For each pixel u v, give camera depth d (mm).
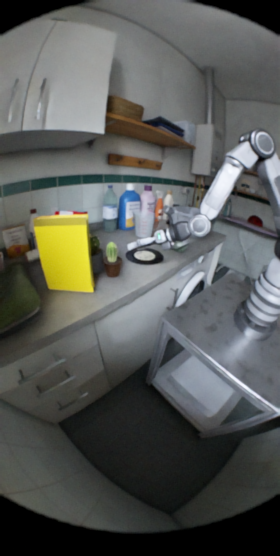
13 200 600
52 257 434
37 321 368
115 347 648
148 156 1081
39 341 323
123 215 998
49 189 716
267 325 466
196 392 719
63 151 672
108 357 643
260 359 409
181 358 1033
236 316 572
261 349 445
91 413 743
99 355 586
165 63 646
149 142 1023
